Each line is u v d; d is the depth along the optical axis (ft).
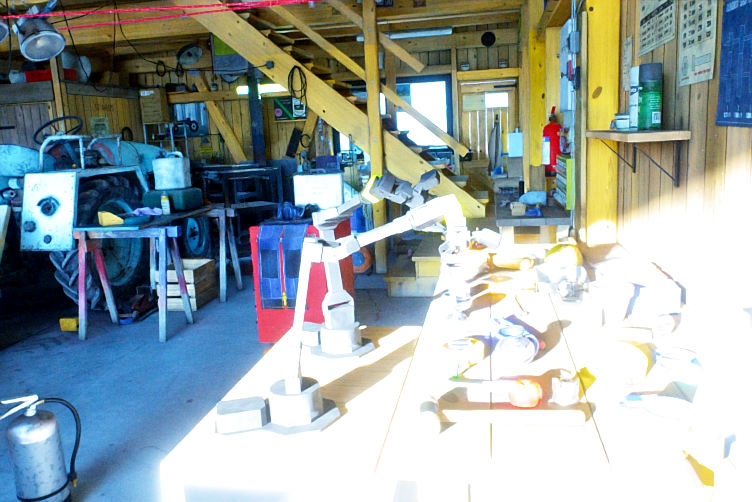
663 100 6.565
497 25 28.191
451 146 19.247
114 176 17.219
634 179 7.960
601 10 8.594
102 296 16.303
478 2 21.244
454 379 4.406
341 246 4.572
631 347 4.408
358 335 6.339
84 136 15.654
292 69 19.646
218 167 25.844
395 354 6.221
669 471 3.167
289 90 19.769
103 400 11.217
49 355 13.807
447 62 28.888
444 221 21.962
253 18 20.260
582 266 7.599
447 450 3.443
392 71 22.072
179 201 16.642
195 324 15.566
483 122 29.102
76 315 16.971
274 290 11.978
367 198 5.581
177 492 4.390
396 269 17.968
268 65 19.760
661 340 4.956
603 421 3.680
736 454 3.250
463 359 4.583
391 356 6.172
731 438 2.431
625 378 4.142
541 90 17.808
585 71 8.681
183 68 30.886
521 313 5.817
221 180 20.804
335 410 4.969
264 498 7.915
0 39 12.733
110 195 16.748
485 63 28.579
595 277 7.038
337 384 5.554
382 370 5.824
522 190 13.647
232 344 13.906
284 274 11.938
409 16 22.161
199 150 31.994
